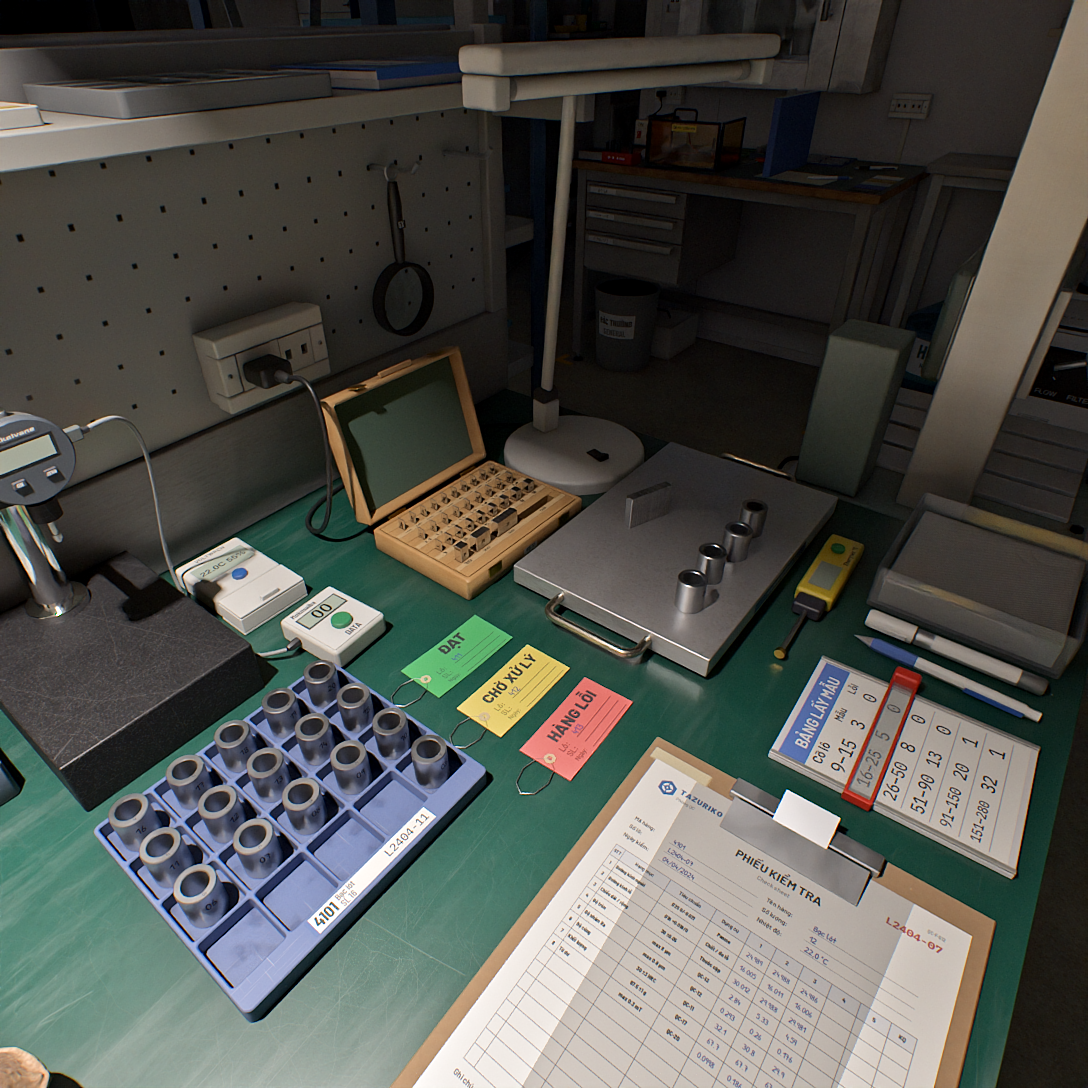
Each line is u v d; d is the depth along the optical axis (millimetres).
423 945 423
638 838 473
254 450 744
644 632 603
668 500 725
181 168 593
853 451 816
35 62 493
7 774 498
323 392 788
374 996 401
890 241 2607
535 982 403
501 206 893
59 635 571
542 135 1288
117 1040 385
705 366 3077
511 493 765
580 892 444
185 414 678
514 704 570
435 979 408
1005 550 673
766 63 671
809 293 2943
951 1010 387
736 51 633
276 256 691
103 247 569
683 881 449
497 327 980
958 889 444
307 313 696
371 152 731
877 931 422
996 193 2402
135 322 610
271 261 689
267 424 745
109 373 609
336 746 501
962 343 712
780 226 2889
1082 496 840
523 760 529
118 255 580
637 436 924
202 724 551
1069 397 2006
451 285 893
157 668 540
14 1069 331
